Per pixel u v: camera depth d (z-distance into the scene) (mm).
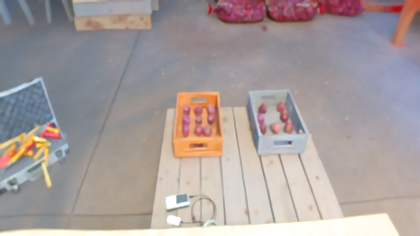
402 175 1605
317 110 2071
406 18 2801
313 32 3141
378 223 341
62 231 329
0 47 2817
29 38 3002
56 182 1545
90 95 2180
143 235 330
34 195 1471
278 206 1282
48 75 2406
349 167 1658
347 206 1455
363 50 2842
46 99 1774
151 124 1931
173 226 1195
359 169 1646
